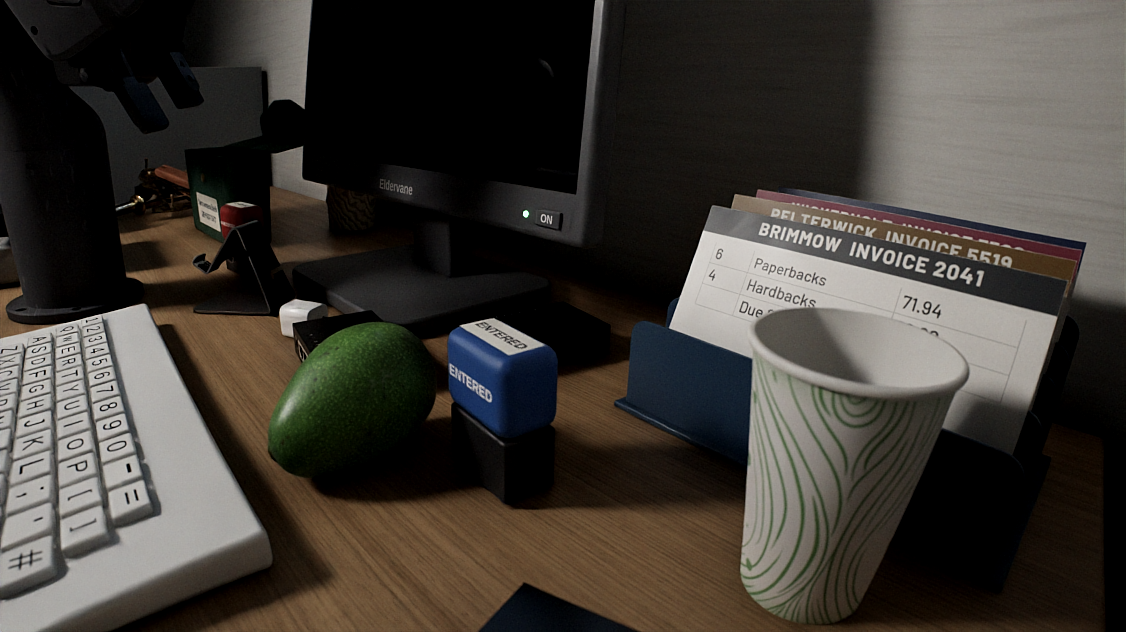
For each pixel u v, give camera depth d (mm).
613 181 638
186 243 784
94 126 485
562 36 398
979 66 372
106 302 508
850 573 201
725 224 371
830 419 181
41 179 453
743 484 307
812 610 210
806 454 190
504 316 470
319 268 618
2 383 327
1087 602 218
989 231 327
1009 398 243
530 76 424
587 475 314
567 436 351
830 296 315
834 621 213
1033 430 237
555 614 191
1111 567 366
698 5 523
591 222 406
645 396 373
